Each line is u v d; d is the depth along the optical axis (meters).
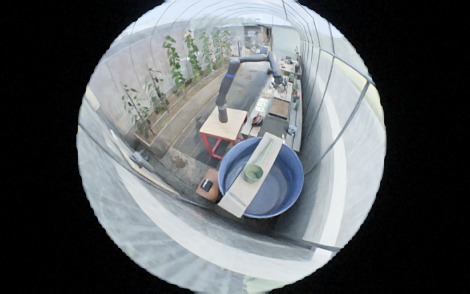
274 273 0.213
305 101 1.866
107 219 0.196
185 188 1.584
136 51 1.839
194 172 1.732
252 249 0.397
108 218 0.224
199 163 1.817
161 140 1.818
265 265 0.252
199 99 2.429
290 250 0.440
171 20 2.419
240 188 0.678
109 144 0.762
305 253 0.291
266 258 0.276
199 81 2.788
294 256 0.318
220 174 0.782
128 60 1.780
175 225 0.391
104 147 0.173
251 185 0.683
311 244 0.233
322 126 0.855
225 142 2.006
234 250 0.320
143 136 1.814
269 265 0.249
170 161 1.872
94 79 1.019
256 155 0.799
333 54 0.353
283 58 2.678
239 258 0.292
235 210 0.600
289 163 0.895
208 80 2.743
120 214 0.333
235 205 0.618
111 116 2.031
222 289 0.178
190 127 2.287
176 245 0.464
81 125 0.091
